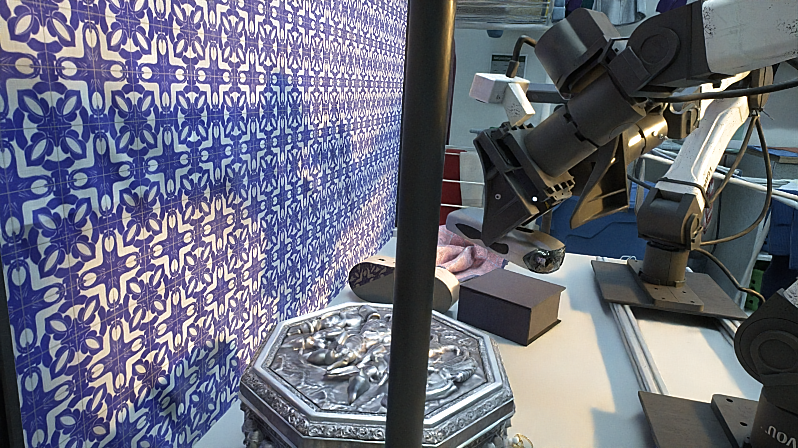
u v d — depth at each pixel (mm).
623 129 514
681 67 442
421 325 233
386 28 932
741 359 436
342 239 824
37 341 308
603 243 2321
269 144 554
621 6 2769
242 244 522
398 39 1022
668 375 652
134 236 374
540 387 606
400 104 1096
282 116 576
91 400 353
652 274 861
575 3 2853
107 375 364
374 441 330
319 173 699
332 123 725
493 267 956
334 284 811
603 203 634
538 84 1021
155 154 385
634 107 499
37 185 296
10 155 279
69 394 335
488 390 377
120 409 381
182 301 437
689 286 888
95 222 338
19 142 283
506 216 572
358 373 378
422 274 227
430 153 214
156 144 385
